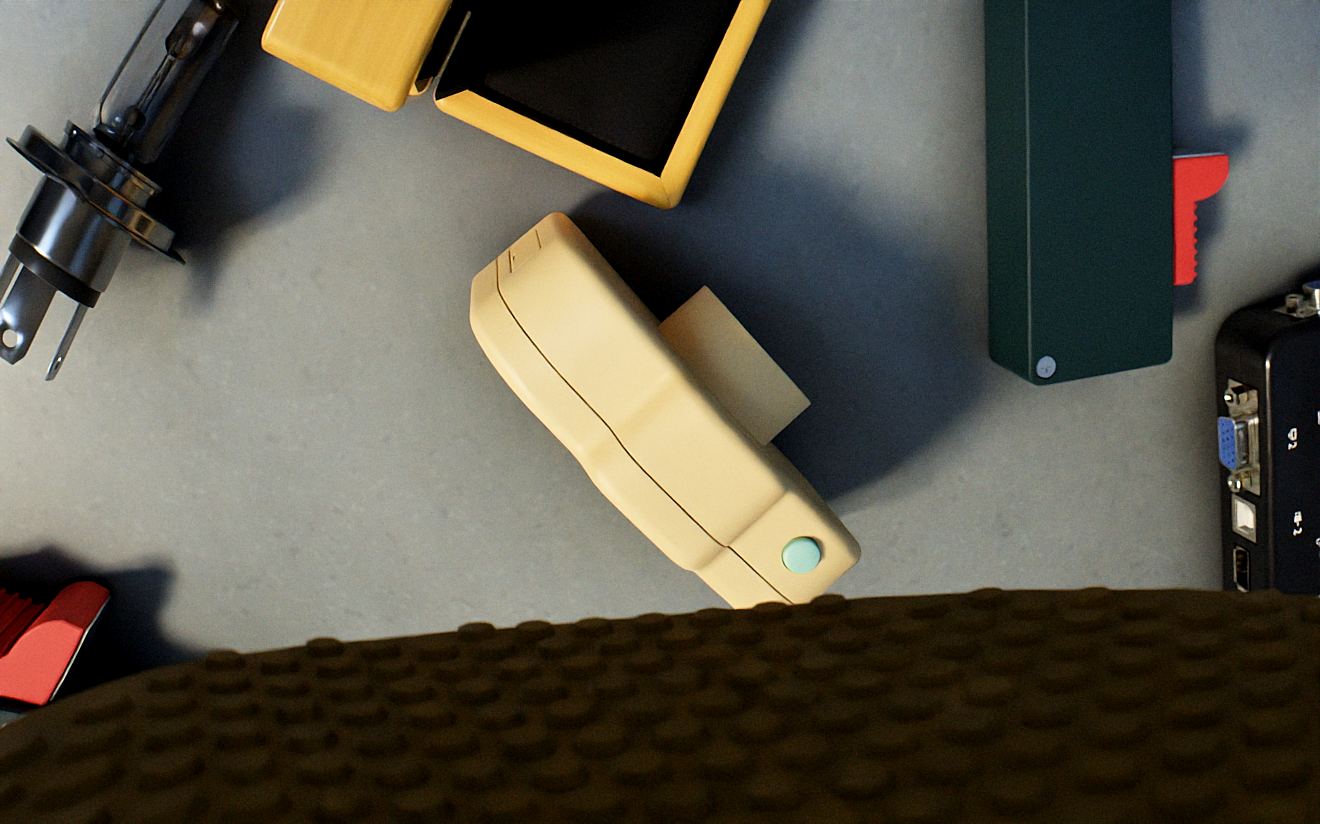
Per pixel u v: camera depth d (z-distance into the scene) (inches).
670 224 9.31
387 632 7.94
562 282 7.06
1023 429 10.66
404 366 8.26
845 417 9.89
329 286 8.03
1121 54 10.27
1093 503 10.97
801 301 9.77
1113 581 11.04
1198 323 11.60
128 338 7.20
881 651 2.40
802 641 2.57
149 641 6.92
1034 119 9.84
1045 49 9.92
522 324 6.90
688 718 2.07
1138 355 10.24
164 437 7.25
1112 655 2.24
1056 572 10.76
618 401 6.97
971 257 10.50
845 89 10.04
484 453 8.49
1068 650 2.32
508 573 8.48
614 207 9.11
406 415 8.23
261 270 7.79
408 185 8.38
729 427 7.05
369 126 8.26
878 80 10.18
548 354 6.83
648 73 8.58
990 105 10.46
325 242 8.04
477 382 8.52
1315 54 12.42
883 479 10.02
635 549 8.98
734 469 7.02
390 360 8.21
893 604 2.84
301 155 8.00
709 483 6.94
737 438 7.06
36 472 6.66
